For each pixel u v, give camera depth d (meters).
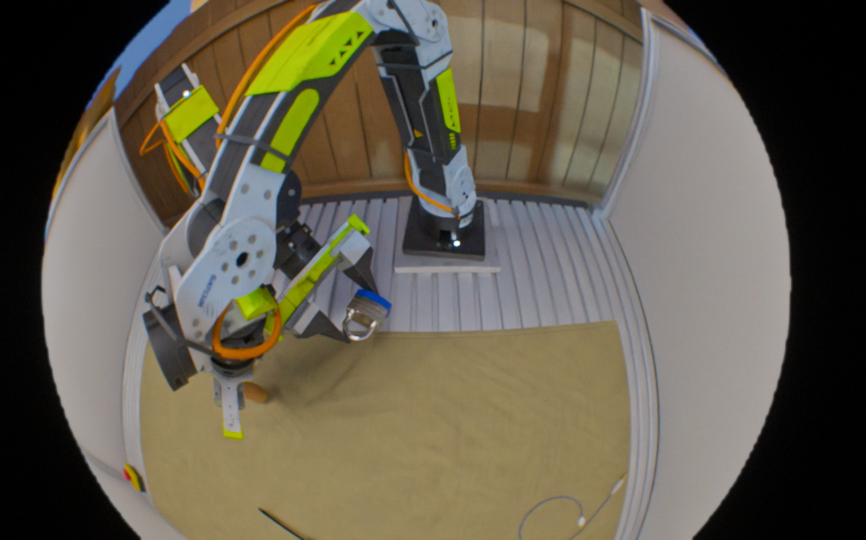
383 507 0.293
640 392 0.344
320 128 0.941
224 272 0.140
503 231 0.558
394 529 0.270
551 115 0.838
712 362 0.184
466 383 0.393
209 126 0.220
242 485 0.287
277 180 0.150
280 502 0.282
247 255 0.157
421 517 0.282
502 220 0.560
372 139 1.005
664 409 0.295
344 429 0.360
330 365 0.414
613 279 0.482
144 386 0.354
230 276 0.145
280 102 0.114
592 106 0.737
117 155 0.254
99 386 0.201
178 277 0.142
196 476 0.270
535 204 0.585
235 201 0.129
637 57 0.402
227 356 0.156
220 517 0.227
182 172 0.299
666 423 0.273
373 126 0.952
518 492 0.293
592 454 0.304
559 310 0.447
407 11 0.124
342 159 1.085
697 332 0.244
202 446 0.313
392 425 0.364
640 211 0.423
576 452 0.313
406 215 0.551
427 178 0.392
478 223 0.514
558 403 0.363
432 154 0.324
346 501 0.296
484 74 0.732
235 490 0.277
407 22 0.133
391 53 0.194
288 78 0.112
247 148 0.127
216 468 0.294
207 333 0.155
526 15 0.461
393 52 0.192
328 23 0.105
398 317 0.455
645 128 0.317
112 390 0.272
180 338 0.118
